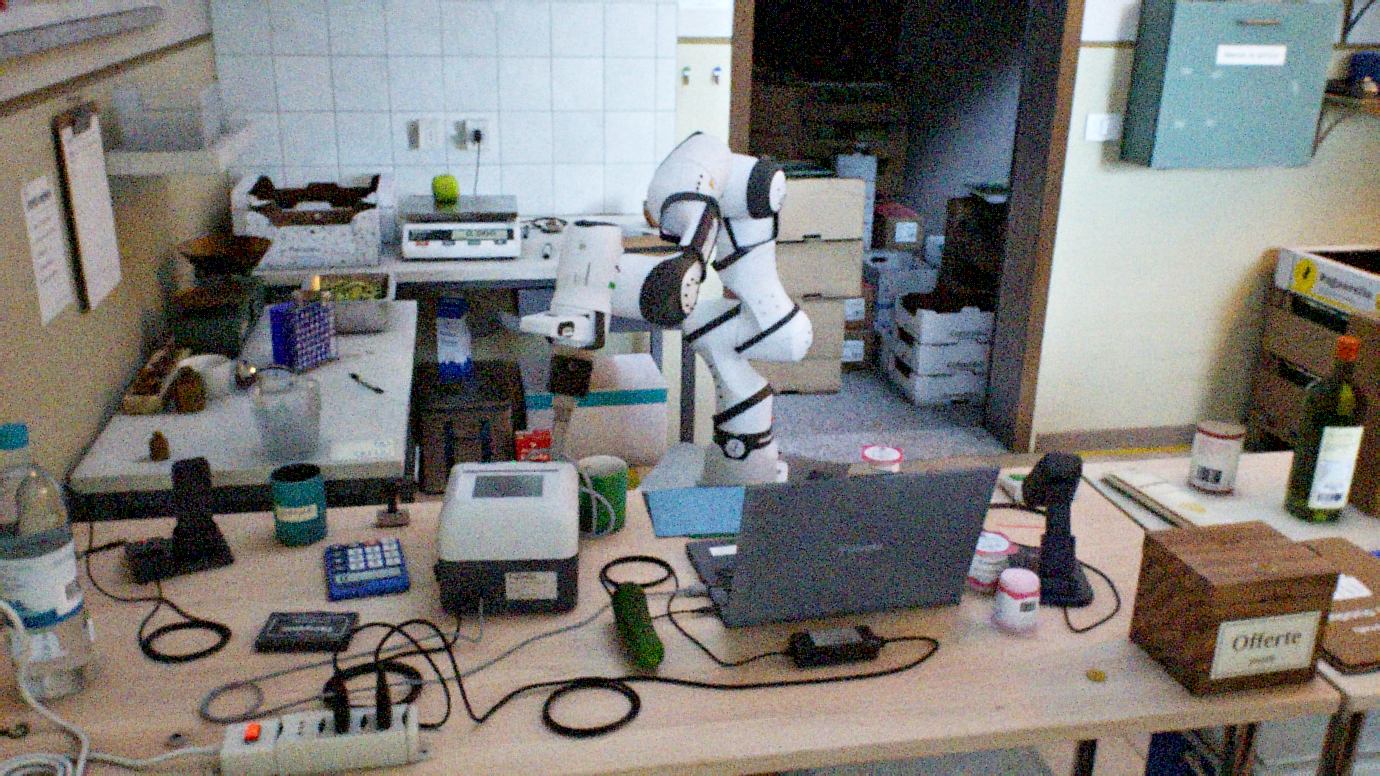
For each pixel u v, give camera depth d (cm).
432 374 335.6
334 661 124.1
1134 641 153.2
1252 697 142.3
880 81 675.6
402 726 126.9
